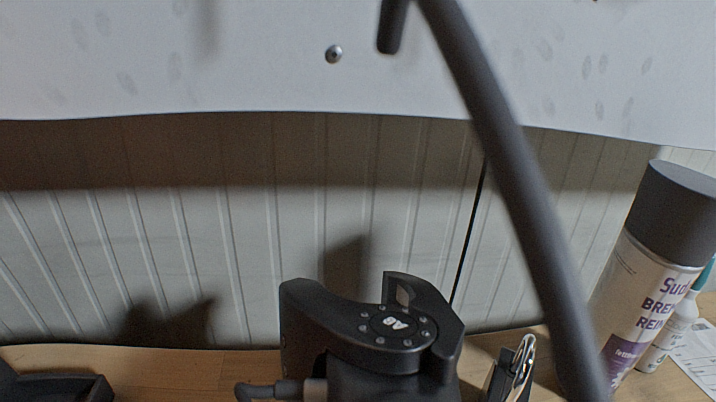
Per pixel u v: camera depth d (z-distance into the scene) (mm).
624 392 272
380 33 71
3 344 436
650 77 201
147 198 366
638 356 223
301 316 162
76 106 156
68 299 415
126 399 232
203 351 286
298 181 388
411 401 115
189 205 379
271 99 176
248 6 152
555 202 465
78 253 383
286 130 357
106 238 381
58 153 318
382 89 183
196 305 453
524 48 182
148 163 346
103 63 149
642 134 223
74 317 433
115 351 266
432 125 380
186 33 152
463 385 283
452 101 192
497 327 580
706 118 226
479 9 168
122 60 151
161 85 161
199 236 401
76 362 249
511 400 187
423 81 184
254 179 378
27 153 311
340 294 480
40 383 210
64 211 352
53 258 379
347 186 401
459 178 420
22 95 147
